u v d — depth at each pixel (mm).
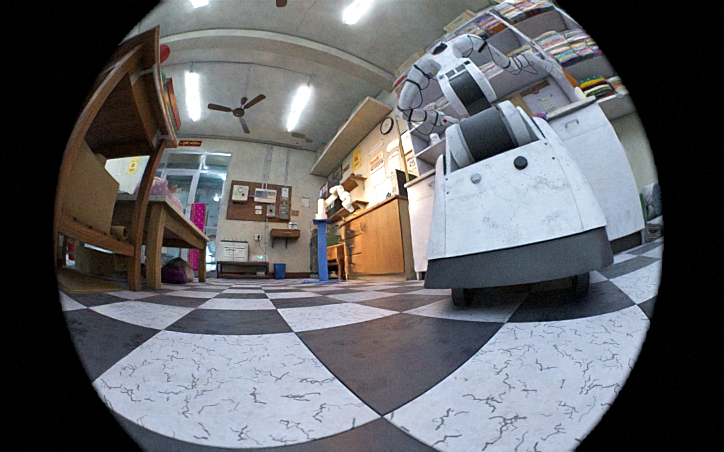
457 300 365
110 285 239
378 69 2132
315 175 4285
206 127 2726
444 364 153
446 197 372
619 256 197
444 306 423
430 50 1363
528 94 831
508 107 264
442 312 369
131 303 219
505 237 244
